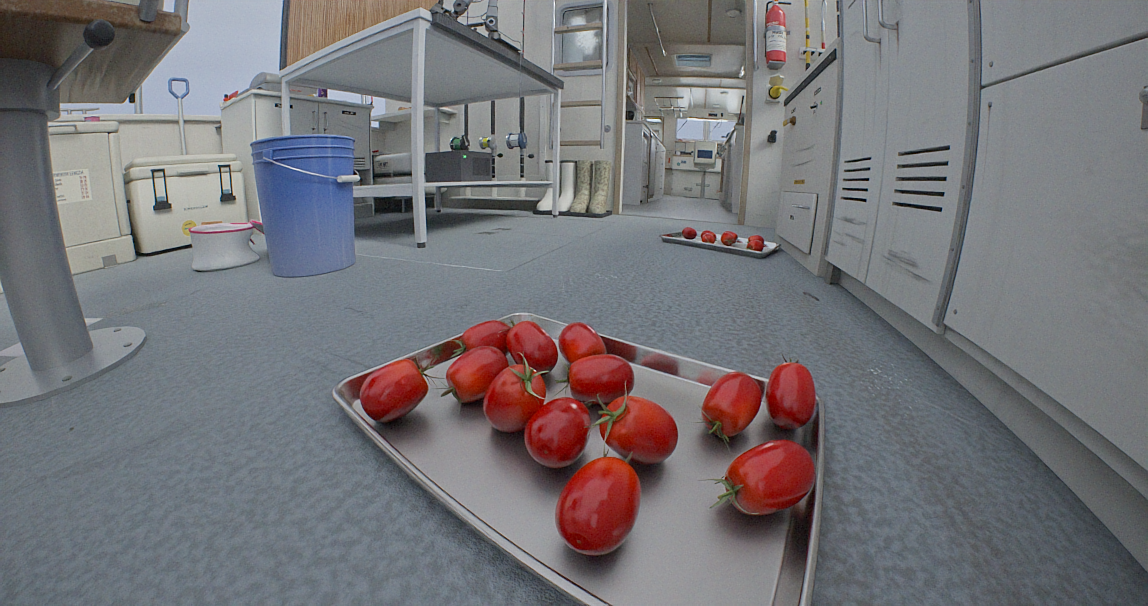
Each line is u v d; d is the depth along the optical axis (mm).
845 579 167
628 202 3910
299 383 385
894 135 535
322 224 851
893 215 549
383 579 178
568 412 284
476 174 2111
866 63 623
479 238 1456
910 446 276
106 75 322
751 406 311
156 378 339
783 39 1812
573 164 2463
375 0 1751
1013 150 251
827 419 338
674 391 410
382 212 2753
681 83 5512
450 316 627
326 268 888
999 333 272
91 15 195
